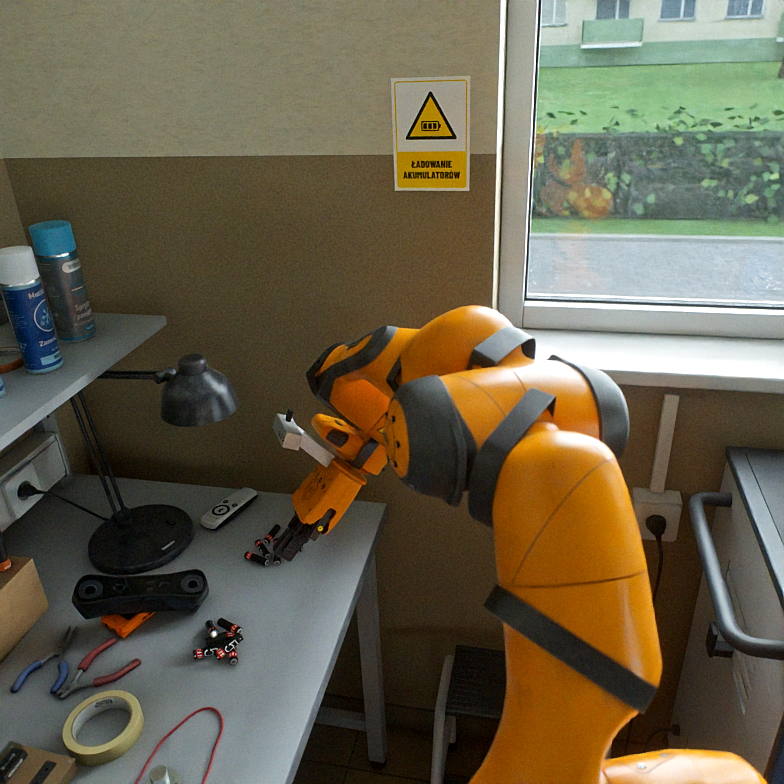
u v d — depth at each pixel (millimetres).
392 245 1278
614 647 475
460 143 1170
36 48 1251
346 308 1355
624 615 481
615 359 1282
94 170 1335
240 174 1278
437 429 560
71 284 1206
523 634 487
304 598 1220
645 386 1298
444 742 1631
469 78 1122
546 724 478
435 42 1111
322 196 1264
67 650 1136
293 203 1282
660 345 1330
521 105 1241
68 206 1382
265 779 925
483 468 543
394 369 759
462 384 589
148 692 1056
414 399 578
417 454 567
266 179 1272
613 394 609
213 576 1279
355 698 1865
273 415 1506
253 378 1474
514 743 492
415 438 567
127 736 962
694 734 1364
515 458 523
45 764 928
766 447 1302
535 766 474
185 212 1335
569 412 589
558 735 472
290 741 974
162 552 1315
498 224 1304
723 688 1190
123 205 1356
